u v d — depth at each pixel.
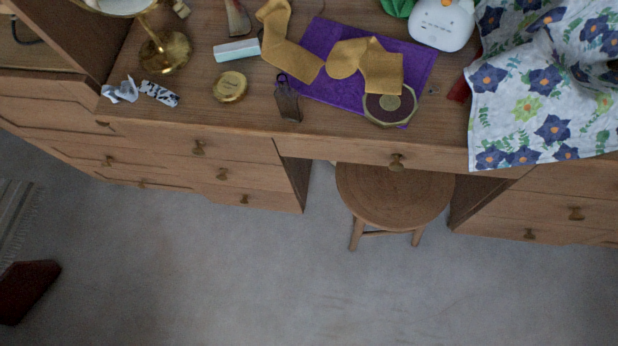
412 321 1.186
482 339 1.145
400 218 0.872
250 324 1.232
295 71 0.684
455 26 0.601
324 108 0.653
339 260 1.287
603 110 0.543
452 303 1.195
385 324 1.190
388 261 1.268
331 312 1.221
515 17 0.605
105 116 0.697
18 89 0.757
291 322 1.222
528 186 0.740
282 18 0.729
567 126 0.554
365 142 0.626
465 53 0.669
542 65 0.507
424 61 0.666
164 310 1.280
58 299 1.334
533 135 0.564
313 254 1.304
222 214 1.400
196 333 1.239
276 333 1.213
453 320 1.175
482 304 1.185
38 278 1.299
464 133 0.606
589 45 0.588
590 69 0.615
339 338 1.188
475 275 1.222
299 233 1.340
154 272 1.337
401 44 0.687
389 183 0.909
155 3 0.632
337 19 0.734
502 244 1.252
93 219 1.448
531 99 0.532
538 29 0.538
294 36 0.727
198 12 0.782
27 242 1.437
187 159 0.906
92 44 0.697
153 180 1.295
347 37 0.707
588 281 1.180
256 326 1.228
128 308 1.295
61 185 1.525
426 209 0.874
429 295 1.211
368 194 0.904
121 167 1.179
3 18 0.777
